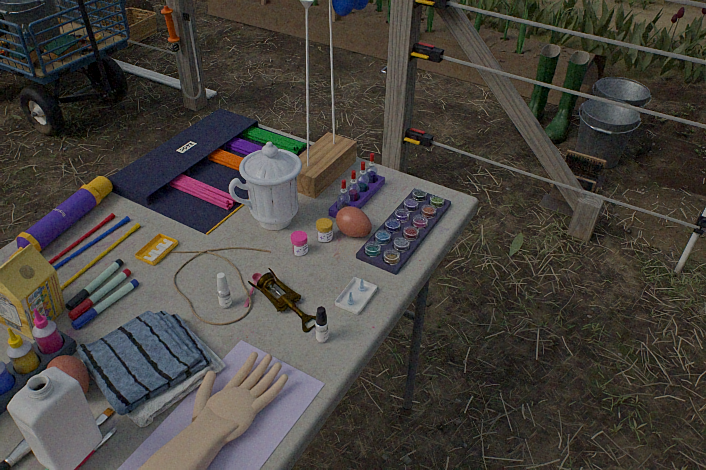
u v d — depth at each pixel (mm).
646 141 2942
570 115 2987
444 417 1751
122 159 2769
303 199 1323
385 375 1863
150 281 1121
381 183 1355
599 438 1702
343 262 1169
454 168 2749
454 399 1799
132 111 3117
